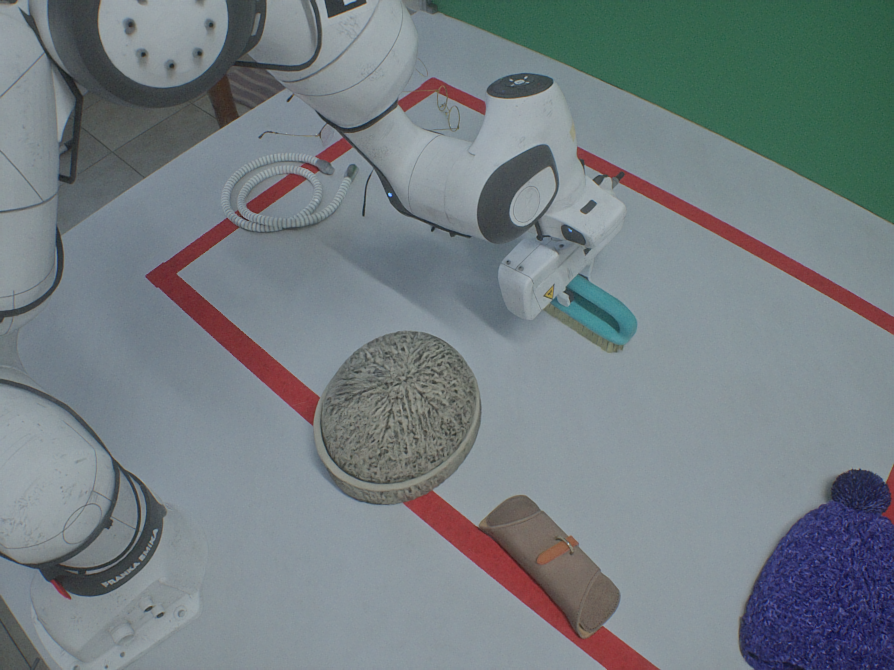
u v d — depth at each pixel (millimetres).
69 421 418
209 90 2285
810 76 954
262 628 669
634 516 737
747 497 745
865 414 804
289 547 722
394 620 674
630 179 1070
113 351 883
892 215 1001
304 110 1197
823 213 1023
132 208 1053
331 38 418
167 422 817
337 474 711
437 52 1306
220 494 759
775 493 746
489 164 615
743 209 1028
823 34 896
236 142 1147
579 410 820
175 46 305
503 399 831
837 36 883
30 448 381
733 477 761
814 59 931
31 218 358
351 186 1069
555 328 894
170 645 656
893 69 855
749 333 884
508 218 623
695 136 1139
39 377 859
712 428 800
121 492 553
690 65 1090
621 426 805
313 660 650
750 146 1113
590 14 1157
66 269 977
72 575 565
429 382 689
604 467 773
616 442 792
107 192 2316
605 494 753
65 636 595
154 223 1030
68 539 392
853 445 779
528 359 866
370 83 456
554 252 757
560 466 776
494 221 623
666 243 985
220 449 794
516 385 843
